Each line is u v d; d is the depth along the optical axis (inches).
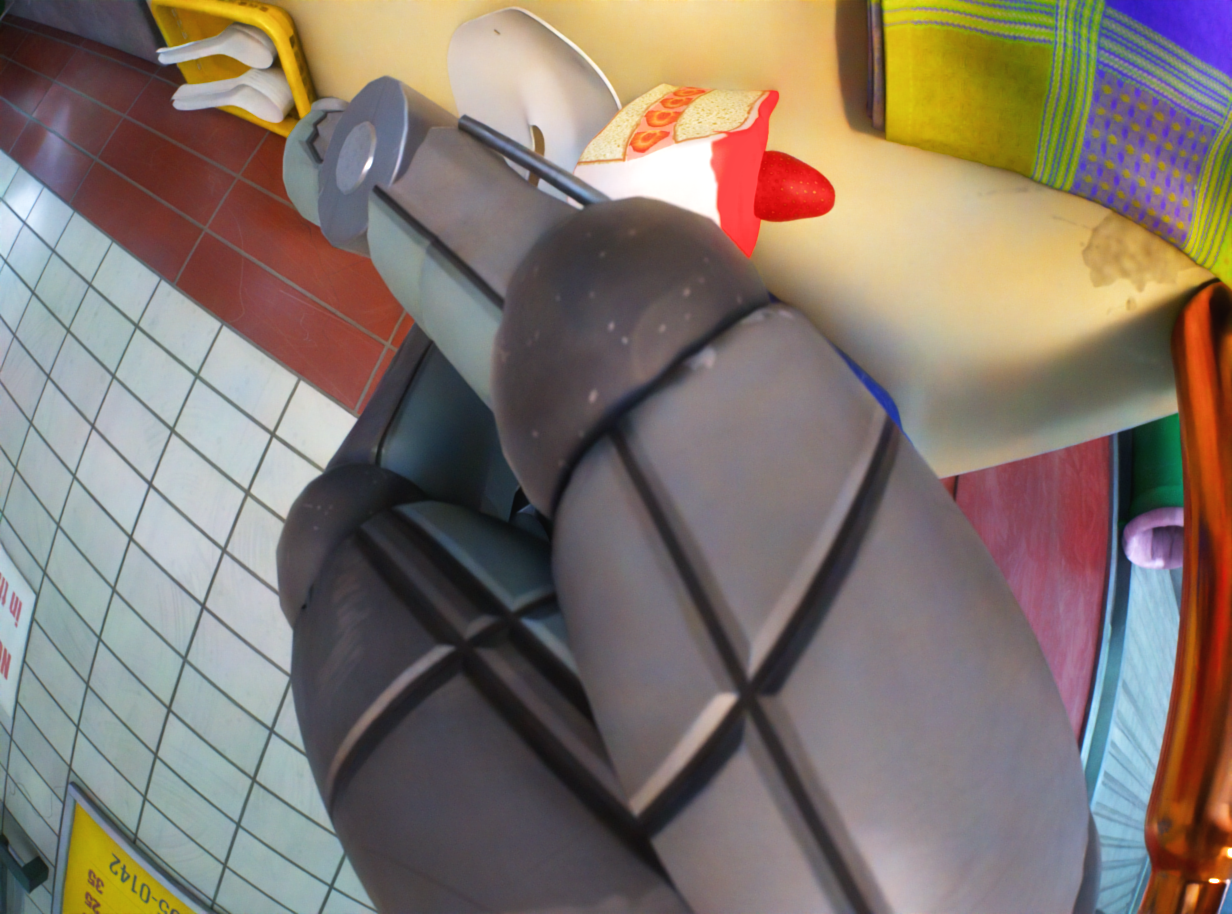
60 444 14.05
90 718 12.52
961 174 6.22
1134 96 2.29
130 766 12.56
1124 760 20.91
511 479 3.66
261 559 14.98
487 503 3.27
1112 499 22.42
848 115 7.05
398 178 2.02
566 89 9.80
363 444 2.07
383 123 2.07
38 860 10.05
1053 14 2.78
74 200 15.62
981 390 9.62
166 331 15.60
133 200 16.13
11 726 11.31
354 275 17.08
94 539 13.82
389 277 2.10
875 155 7.30
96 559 13.72
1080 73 2.93
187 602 14.23
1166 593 27.07
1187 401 3.12
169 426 15.10
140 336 15.38
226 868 12.59
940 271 8.15
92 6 13.12
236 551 14.86
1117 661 20.67
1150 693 23.28
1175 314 3.53
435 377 2.34
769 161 6.52
